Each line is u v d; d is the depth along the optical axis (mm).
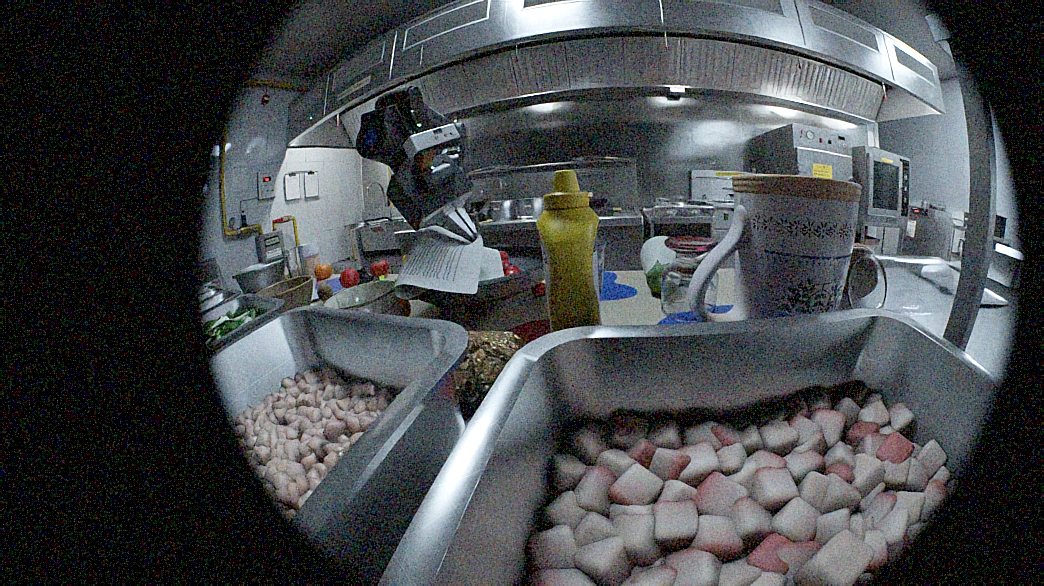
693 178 2677
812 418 127
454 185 394
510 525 68
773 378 148
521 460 91
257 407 86
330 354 173
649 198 2845
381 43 1297
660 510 90
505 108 2655
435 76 2161
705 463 110
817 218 180
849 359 144
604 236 1862
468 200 722
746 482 100
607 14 1271
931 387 83
